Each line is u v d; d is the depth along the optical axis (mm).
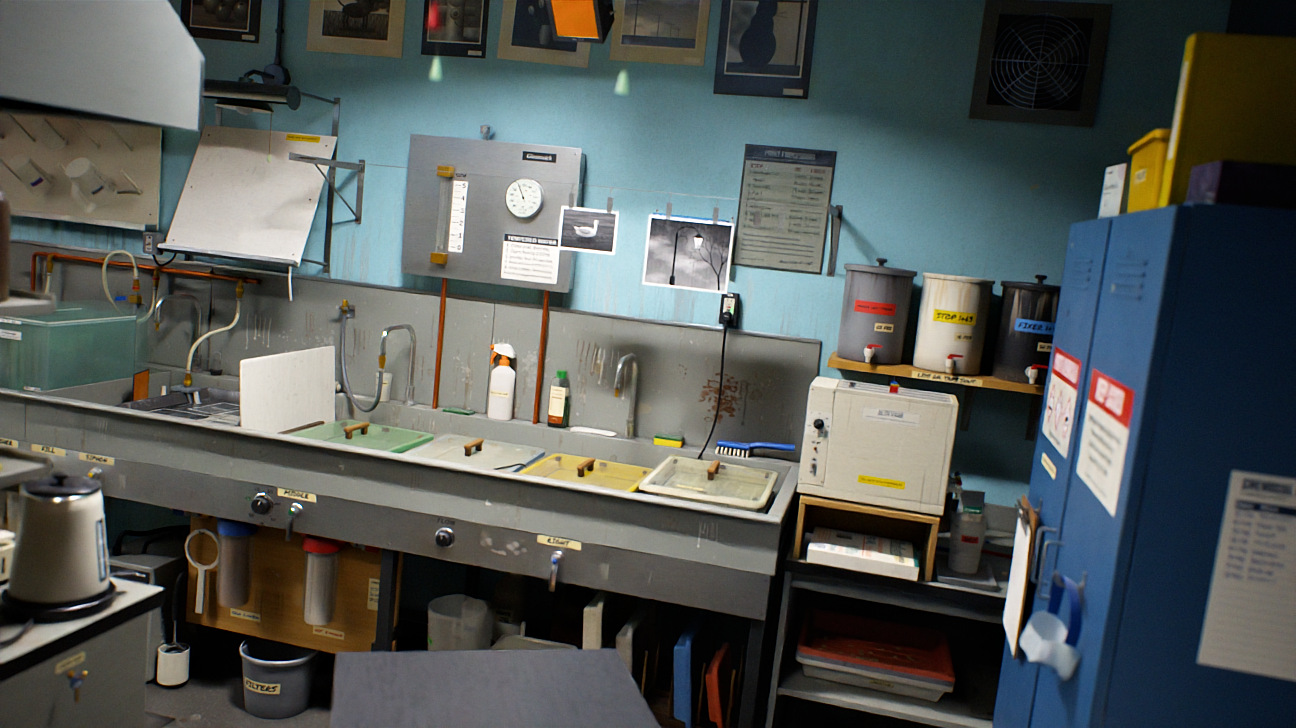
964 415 3222
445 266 3505
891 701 2781
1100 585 1612
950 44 3125
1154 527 1518
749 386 3371
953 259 3187
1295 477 1466
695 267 2959
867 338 3045
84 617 1764
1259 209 1442
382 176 3621
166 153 3822
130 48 1663
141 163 3827
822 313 3301
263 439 3002
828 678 2868
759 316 3350
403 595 3772
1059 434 2136
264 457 3007
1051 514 2107
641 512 2744
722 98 3307
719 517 2694
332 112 3642
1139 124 3022
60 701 1702
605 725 1776
